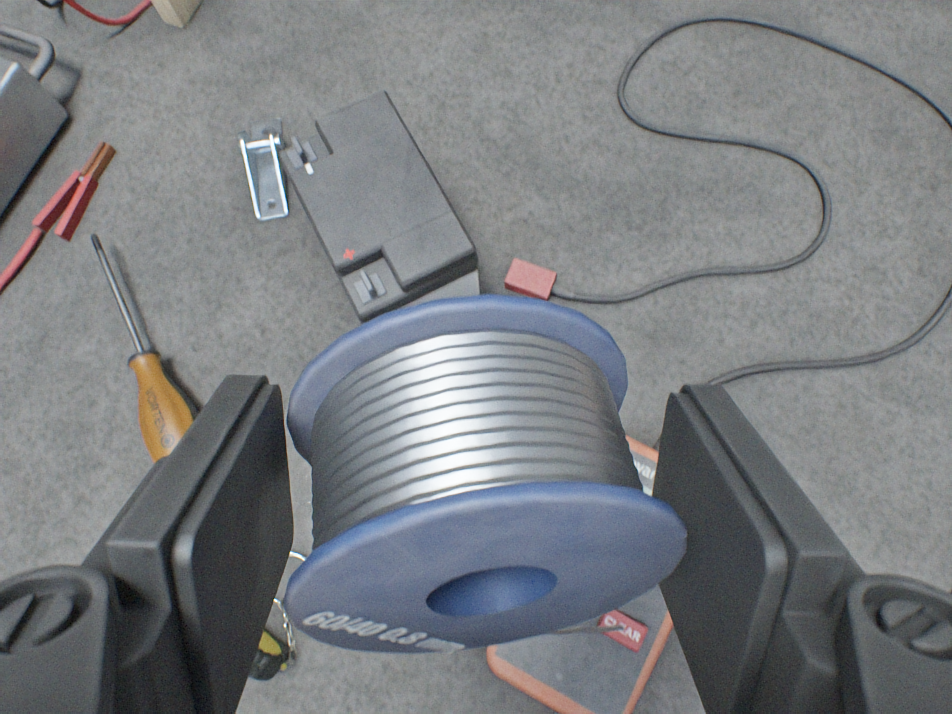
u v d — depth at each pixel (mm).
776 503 75
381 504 79
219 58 523
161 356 453
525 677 364
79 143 505
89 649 57
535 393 86
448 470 78
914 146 479
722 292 452
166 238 479
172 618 69
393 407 85
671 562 94
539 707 383
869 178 473
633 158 484
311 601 84
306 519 418
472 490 72
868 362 431
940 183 470
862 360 430
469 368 87
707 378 435
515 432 81
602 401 94
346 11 532
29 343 459
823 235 457
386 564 79
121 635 65
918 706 55
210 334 456
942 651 61
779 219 466
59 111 494
